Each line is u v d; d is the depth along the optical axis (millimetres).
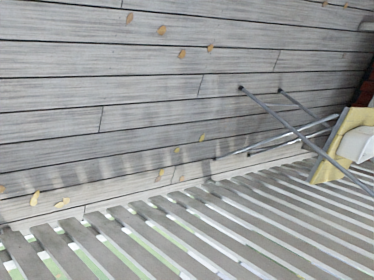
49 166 1319
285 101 1950
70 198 1452
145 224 1401
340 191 1822
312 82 2002
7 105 1117
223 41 1480
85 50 1168
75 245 1301
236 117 1785
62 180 1384
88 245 1244
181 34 1346
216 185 1802
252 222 1466
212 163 1868
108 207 1602
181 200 1619
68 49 1134
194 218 1469
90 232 1323
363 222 1522
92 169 1439
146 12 1221
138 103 1403
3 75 1065
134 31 1231
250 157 2040
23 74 1096
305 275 1168
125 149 1483
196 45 1413
